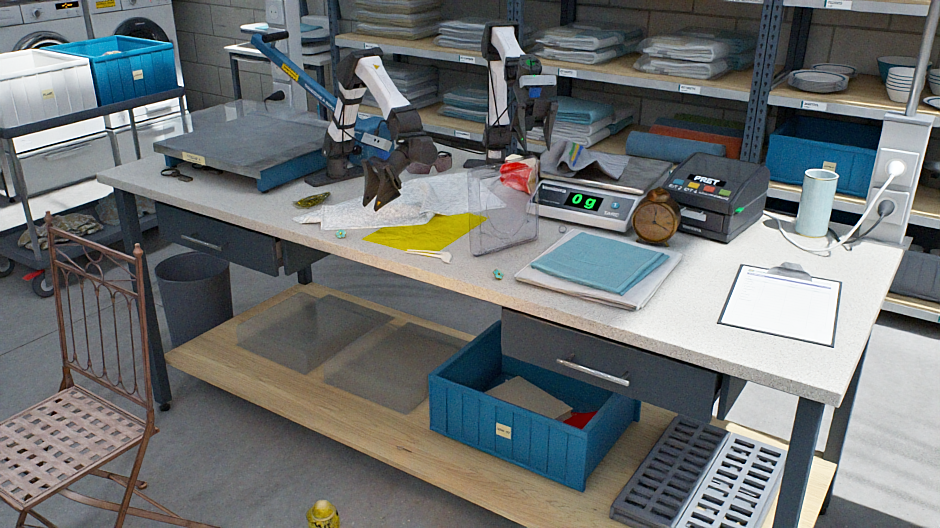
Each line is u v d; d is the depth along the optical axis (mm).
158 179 2496
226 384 2734
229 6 5855
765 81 3403
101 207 4161
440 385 2407
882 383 3105
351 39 4548
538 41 4013
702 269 1929
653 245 2055
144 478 2606
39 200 4846
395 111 2109
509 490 2263
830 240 2085
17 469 1959
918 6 3011
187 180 2471
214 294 3150
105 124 5275
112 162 5278
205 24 6059
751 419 2897
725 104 4152
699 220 2078
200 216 2382
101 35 5039
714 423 2544
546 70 3948
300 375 2784
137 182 2471
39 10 4682
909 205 2009
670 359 1676
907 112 1957
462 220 2201
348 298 3295
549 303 1773
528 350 1873
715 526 2067
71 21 4859
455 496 2533
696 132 3883
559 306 1761
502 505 2209
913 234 3728
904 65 3590
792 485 1621
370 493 2544
